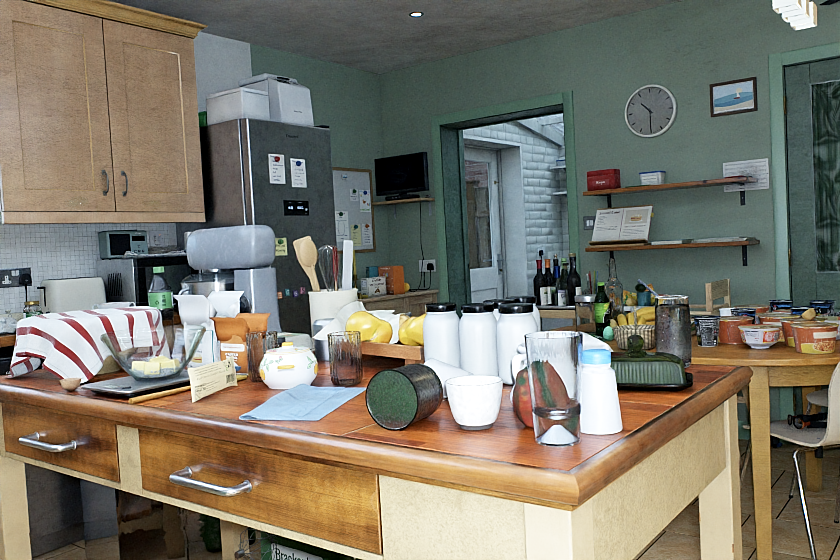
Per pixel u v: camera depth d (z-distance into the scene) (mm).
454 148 5328
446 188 5240
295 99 4077
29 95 3150
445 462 920
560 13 4262
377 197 5456
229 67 4400
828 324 2455
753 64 3942
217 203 3830
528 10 4174
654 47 4254
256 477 1185
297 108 4082
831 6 3705
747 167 3991
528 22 4404
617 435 977
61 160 3255
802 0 2323
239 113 3721
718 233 4108
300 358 1436
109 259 3611
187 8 3833
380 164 5386
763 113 3928
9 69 3080
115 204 3450
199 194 3817
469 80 5027
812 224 3823
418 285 5411
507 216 6673
